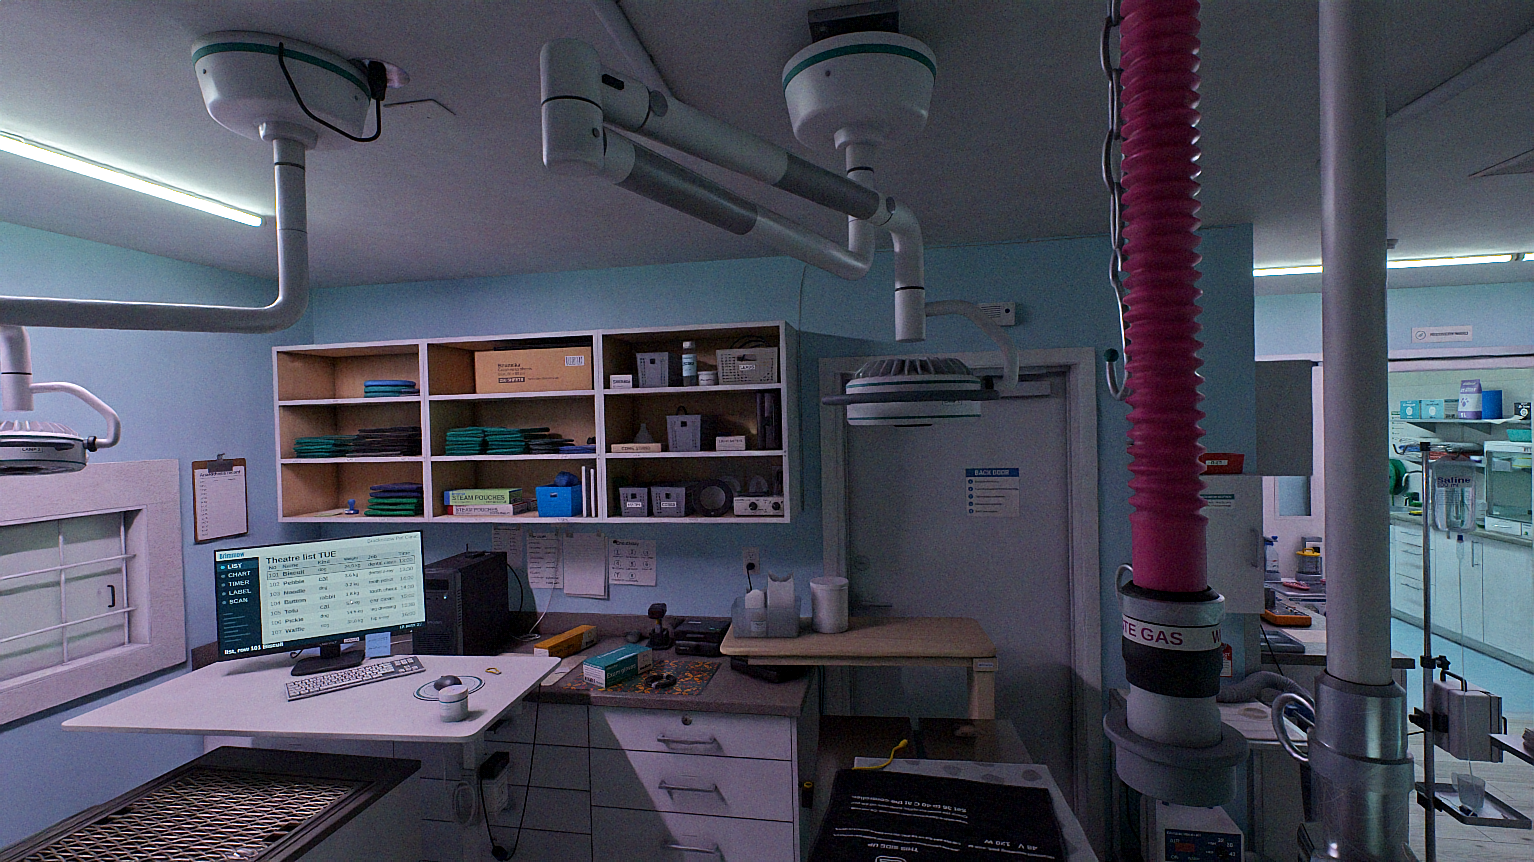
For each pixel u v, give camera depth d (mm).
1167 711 241
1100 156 1859
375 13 1137
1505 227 2740
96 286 2425
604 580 3053
